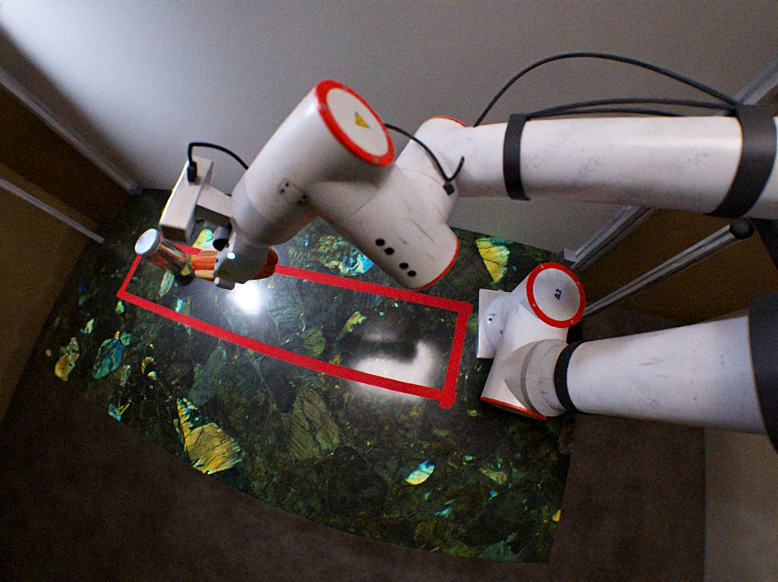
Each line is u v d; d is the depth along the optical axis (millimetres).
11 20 246
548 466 500
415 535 455
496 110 377
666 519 914
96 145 608
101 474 999
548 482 487
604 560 873
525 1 219
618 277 1067
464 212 652
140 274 686
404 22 277
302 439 532
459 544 445
